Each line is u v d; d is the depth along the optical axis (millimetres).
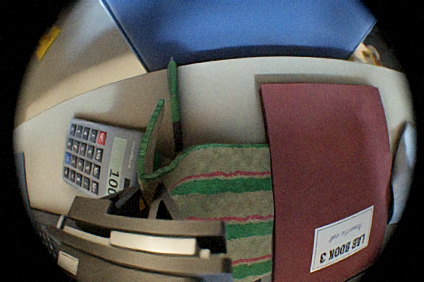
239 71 223
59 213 210
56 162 222
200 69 226
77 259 52
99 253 56
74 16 1232
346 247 169
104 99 229
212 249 76
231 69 224
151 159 138
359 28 185
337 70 218
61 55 1142
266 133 210
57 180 218
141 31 202
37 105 1090
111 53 1079
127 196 102
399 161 174
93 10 1200
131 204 101
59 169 220
